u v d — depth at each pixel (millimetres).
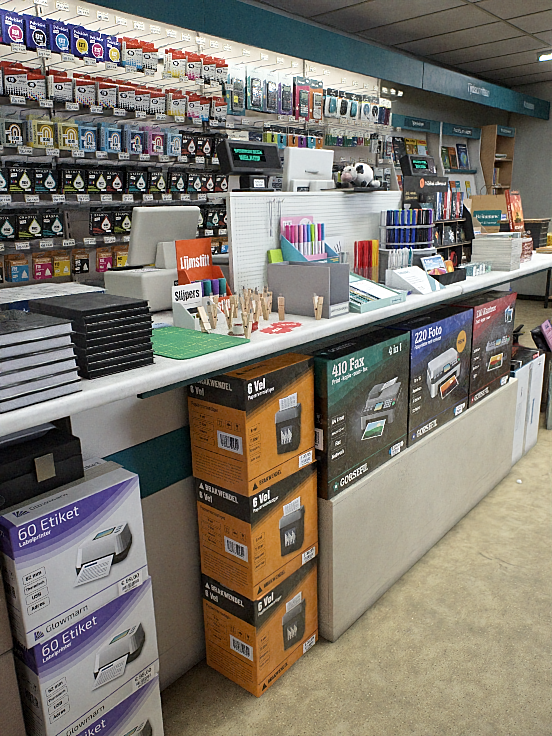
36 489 1194
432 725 1575
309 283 1634
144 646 1382
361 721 1591
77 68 3088
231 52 3856
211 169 3550
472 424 2493
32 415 959
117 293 1804
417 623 1947
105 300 1182
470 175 6748
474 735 1544
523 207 7718
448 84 5257
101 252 3107
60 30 2750
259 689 1669
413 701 1650
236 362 1307
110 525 1249
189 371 1202
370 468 1905
